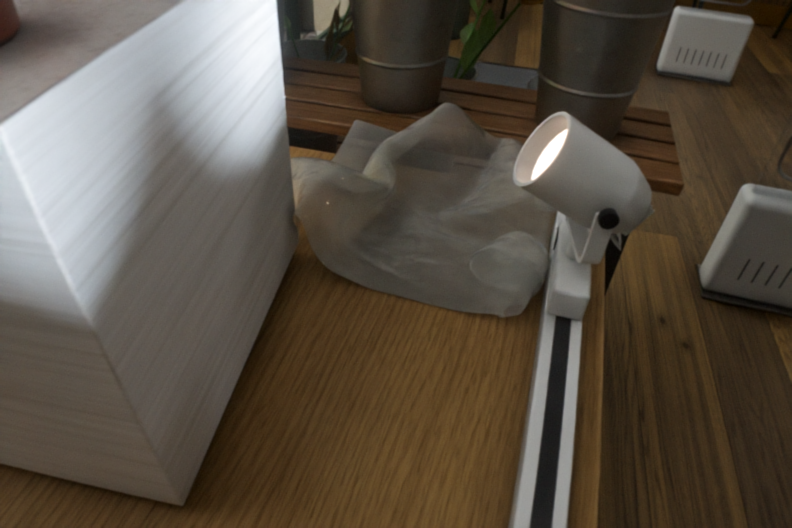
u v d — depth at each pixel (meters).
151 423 0.315
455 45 2.418
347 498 0.391
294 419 0.441
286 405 0.451
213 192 0.362
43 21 0.266
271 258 0.504
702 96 2.060
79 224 0.231
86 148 0.229
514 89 0.854
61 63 0.222
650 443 0.942
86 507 0.382
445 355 0.492
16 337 0.268
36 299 0.243
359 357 0.490
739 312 1.183
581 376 0.473
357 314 0.529
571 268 0.489
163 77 0.282
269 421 0.439
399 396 0.458
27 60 0.225
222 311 0.403
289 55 1.142
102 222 0.247
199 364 0.373
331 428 0.435
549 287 0.509
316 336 0.508
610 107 0.682
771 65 2.344
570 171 0.411
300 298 0.545
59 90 0.208
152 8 0.279
